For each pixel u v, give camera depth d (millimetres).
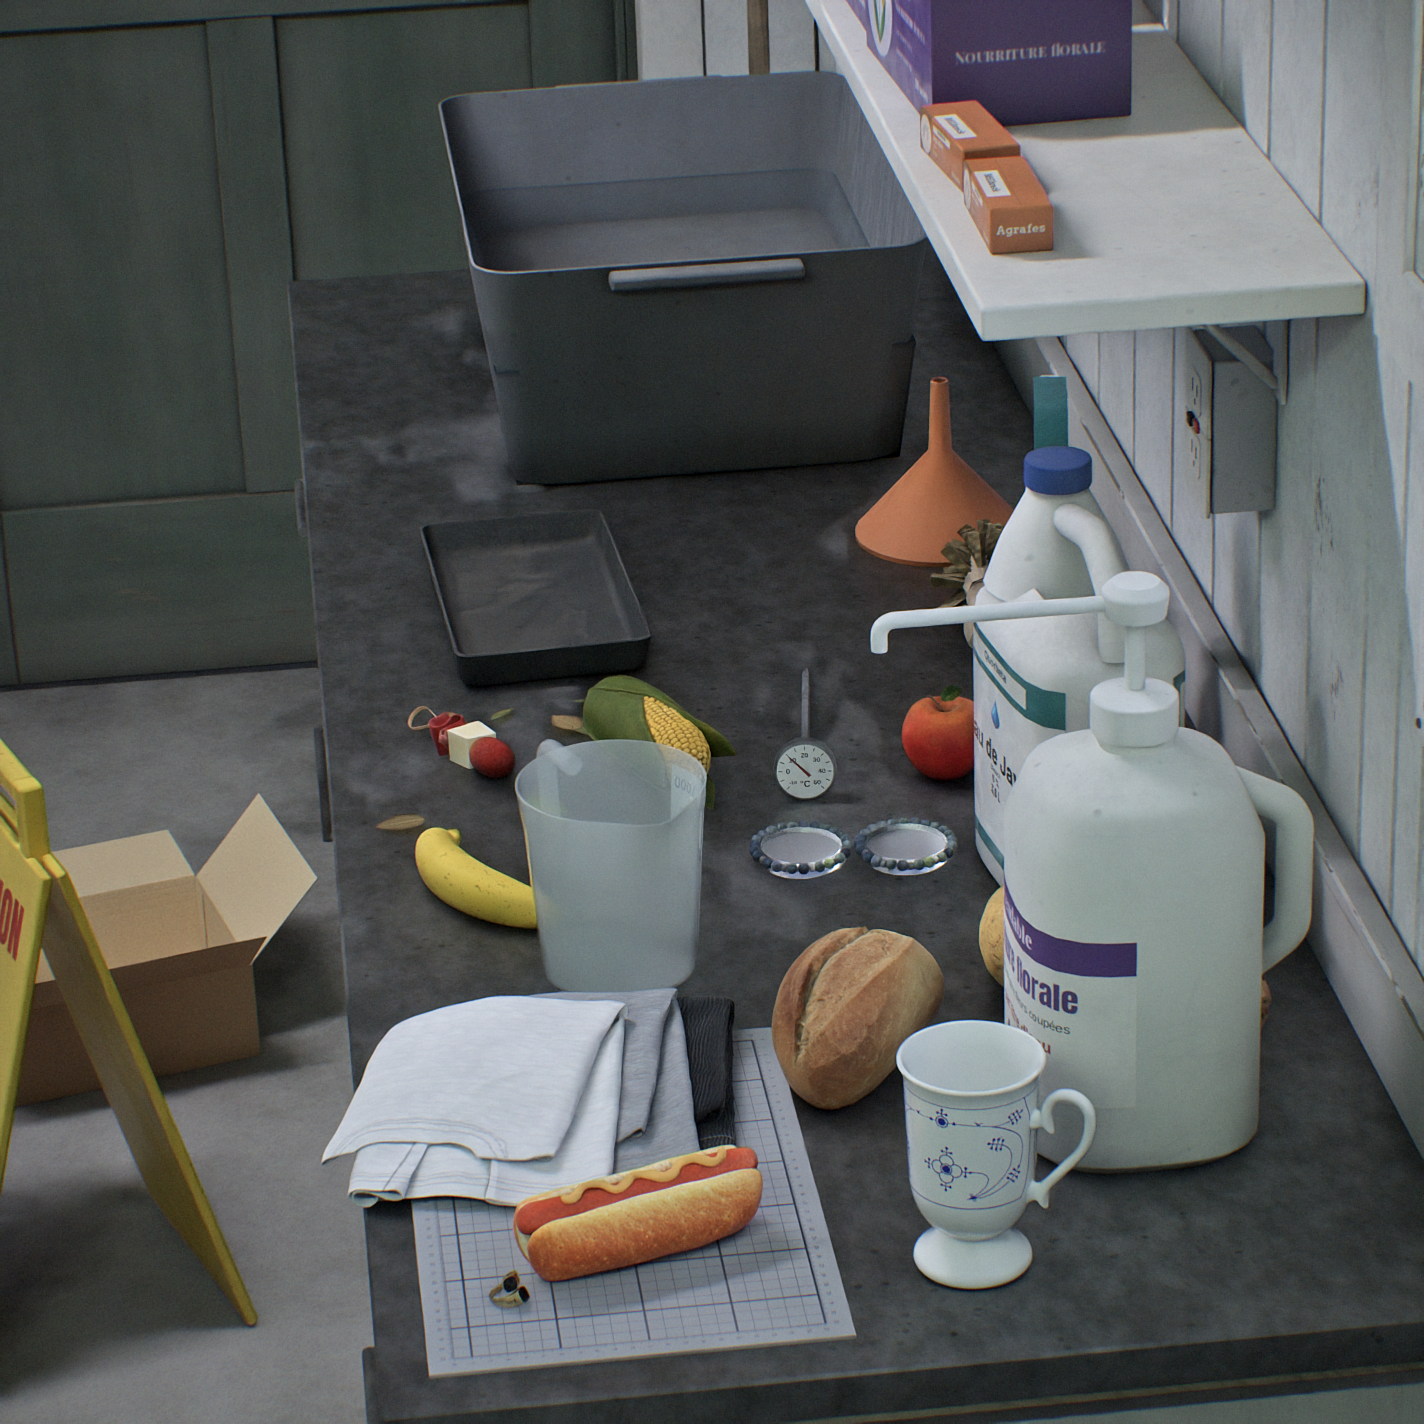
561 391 3524
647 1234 2436
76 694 5404
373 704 3184
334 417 3738
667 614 3319
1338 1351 2388
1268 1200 2504
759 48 4885
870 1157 2564
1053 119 2908
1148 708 2459
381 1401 2346
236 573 5378
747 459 3579
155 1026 4477
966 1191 2395
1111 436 3415
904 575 3374
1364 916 2654
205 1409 3935
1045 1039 2508
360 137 5173
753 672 3214
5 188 5147
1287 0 2741
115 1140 4386
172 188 5171
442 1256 2474
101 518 5326
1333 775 2786
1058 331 2583
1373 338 2593
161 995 4466
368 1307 4083
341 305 4008
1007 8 2870
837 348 3534
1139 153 2841
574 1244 2421
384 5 5097
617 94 3943
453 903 2858
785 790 3007
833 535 3454
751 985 2766
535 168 3955
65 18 5057
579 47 5146
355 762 3093
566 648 3196
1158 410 3255
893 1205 2513
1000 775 2830
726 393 3544
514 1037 2630
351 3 5091
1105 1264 2447
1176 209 2731
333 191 5197
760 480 3569
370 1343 4026
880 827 2943
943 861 2900
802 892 2883
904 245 3494
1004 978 2581
